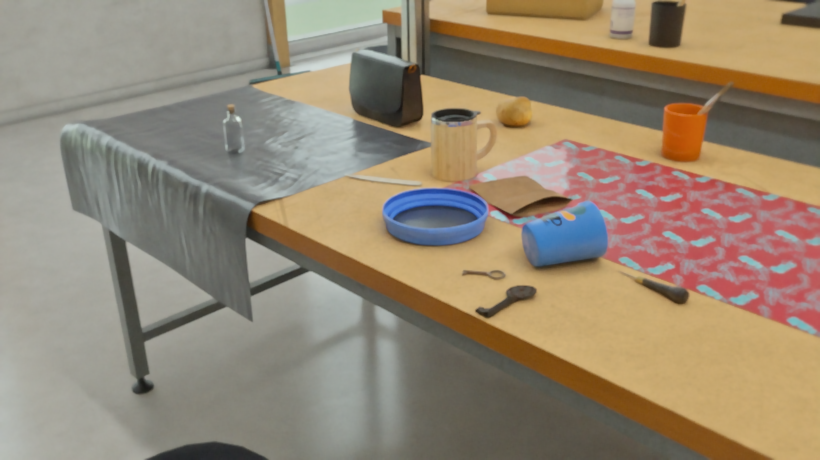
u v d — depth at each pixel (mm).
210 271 1628
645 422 969
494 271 1243
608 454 1998
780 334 1077
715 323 1104
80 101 4791
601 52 2014
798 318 1110
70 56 4684
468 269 1257
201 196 1579
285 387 2269
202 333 2531
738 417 922
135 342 2194
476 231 1354
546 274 1239
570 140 1799
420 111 1908
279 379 2304
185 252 1689
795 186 1540
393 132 1871
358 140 1823
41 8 4496
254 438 2074
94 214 2003
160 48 5058
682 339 1070
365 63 1935
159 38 5034
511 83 2285
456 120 1539
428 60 2410
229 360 2394
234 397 2231
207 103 2111
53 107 4691
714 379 989
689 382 984
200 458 1265
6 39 4416
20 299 2744
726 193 1511
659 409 948
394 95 1869
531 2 2353
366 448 2032
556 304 1157
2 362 2404
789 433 896
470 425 2107
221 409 2184
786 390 966
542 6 2344
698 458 948
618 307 1147
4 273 2917
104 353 2438
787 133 1775
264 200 1497
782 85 1723
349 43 6294
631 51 1959
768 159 1674
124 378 2320
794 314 1119
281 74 5263
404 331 2523
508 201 1458
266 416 2154
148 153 1746
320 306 2670
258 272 2893
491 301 1167
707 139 1914
